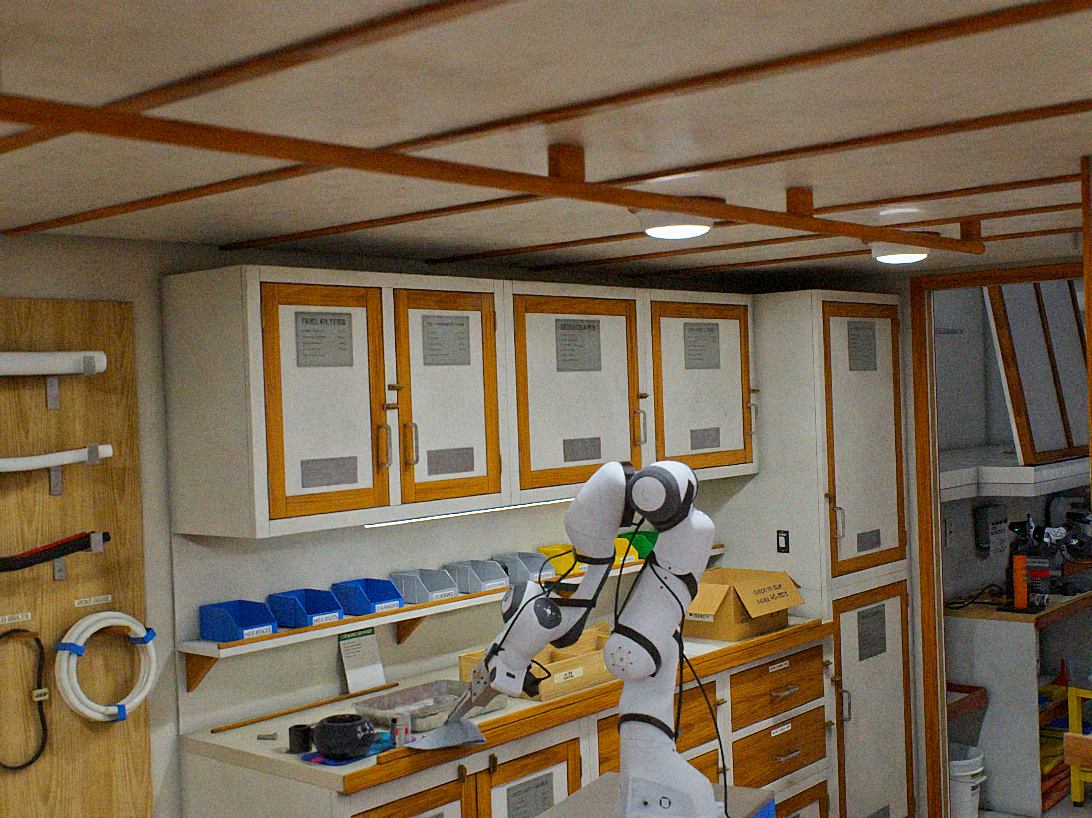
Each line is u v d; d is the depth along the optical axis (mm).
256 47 1392
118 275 2921
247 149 1557
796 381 4212
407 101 1672
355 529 3410
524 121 1781
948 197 2671
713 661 3622
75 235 2842
